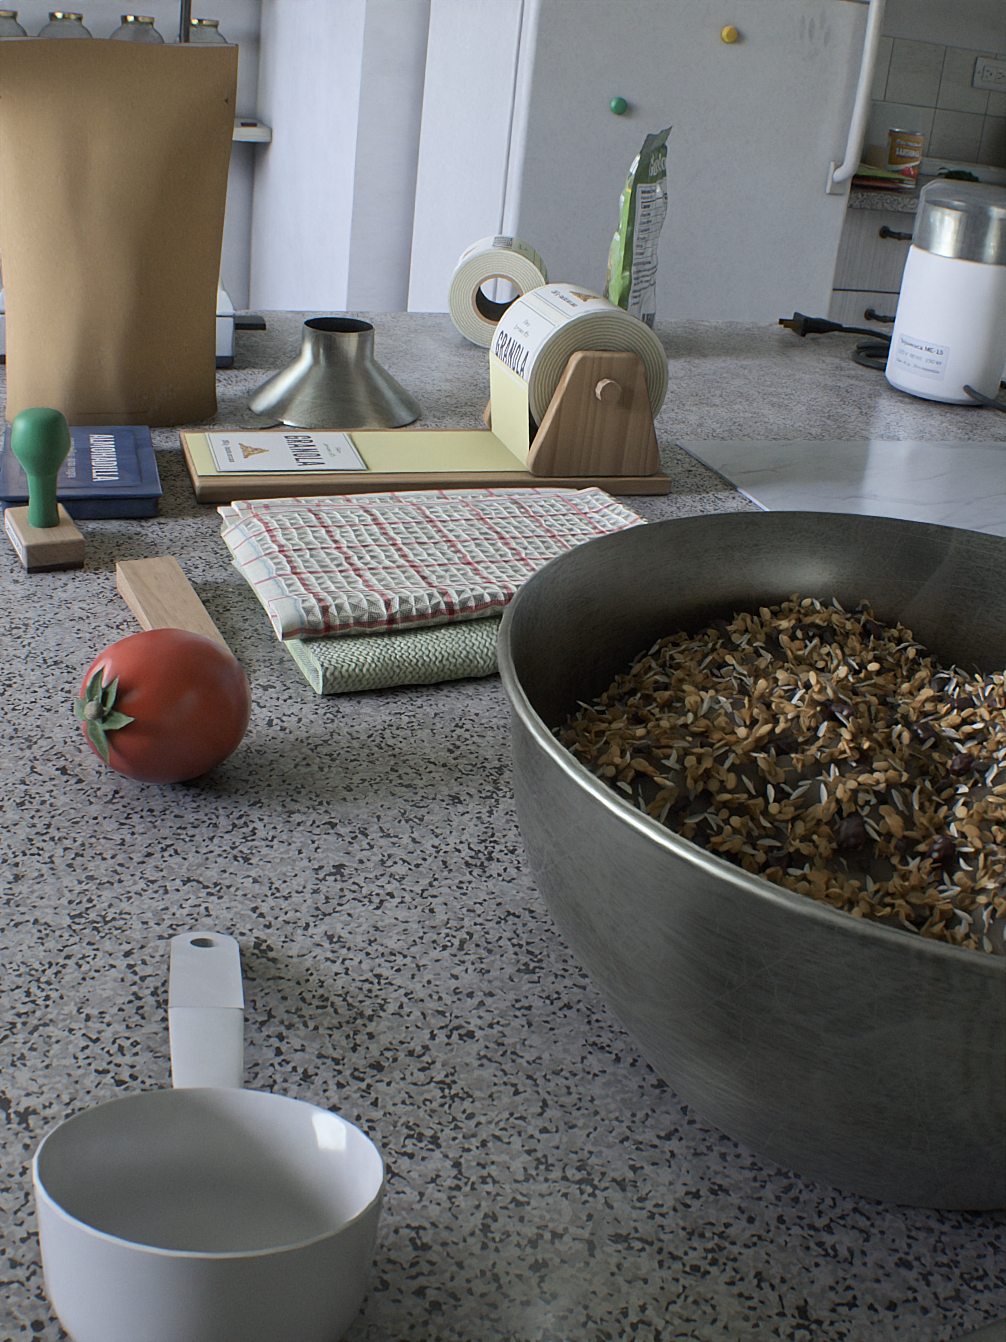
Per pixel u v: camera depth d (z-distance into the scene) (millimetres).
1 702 548
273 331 1139
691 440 971
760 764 372
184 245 846
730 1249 338
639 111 2351
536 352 805
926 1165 307
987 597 490
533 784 342
